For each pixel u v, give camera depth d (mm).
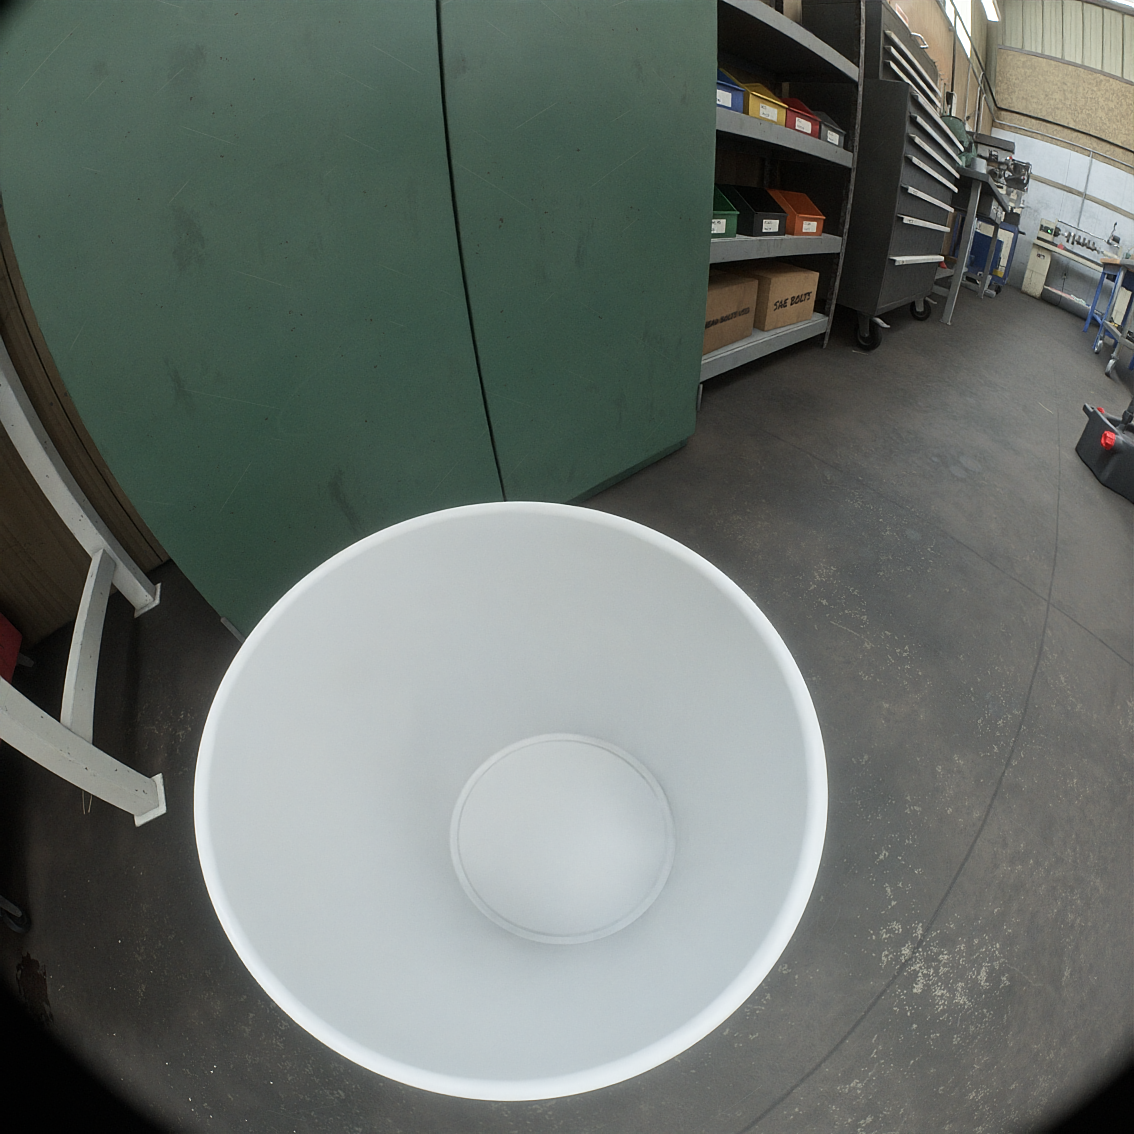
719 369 1099
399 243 387
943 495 823
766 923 108
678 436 902
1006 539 707
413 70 285
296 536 465
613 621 321
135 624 560
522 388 594
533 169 431
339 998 82
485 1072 62
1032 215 3556
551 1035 95
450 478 588
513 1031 99
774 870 135
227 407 344
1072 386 1442
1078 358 1886
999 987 159
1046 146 2836
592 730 477
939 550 701
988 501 802
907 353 1500
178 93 159
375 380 450
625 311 642
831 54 726
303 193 295
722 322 1069
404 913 208
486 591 318
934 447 971
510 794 432
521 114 381
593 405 700
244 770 158
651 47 406
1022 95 2652
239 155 234
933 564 676
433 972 150
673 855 376
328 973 95
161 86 143
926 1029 156
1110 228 2676
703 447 969
